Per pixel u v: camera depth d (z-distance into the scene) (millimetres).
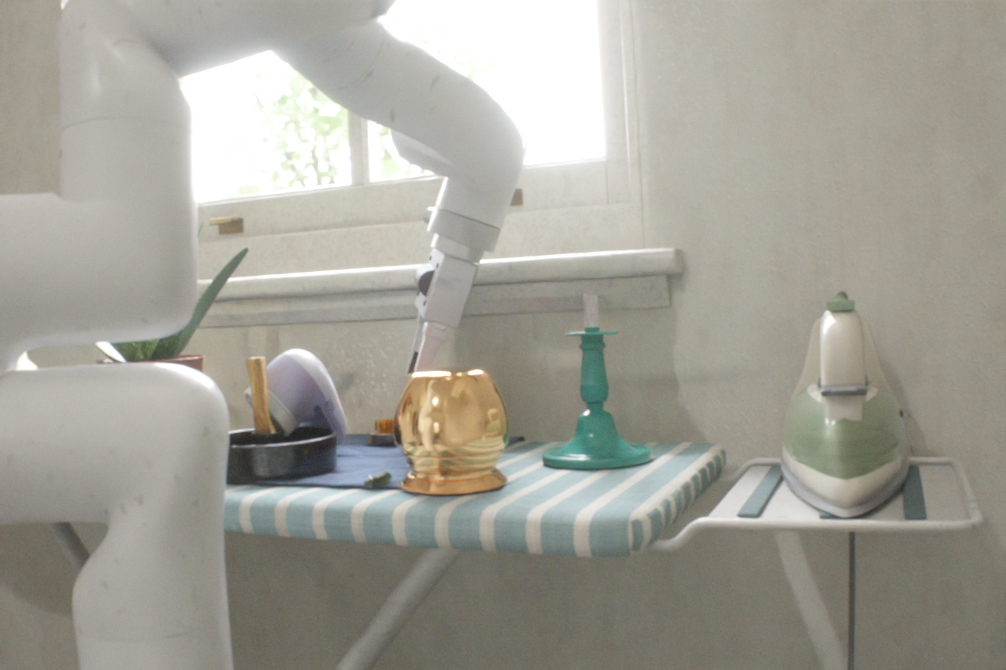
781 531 989
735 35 992
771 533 993
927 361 926
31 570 1448
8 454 504
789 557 986
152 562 521
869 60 938
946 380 919
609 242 1169
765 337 991
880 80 935
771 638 995
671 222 1027
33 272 517
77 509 525
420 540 692
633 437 1051
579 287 1052
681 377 1028
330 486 798
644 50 1032
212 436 544
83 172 537
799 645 983
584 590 1079
